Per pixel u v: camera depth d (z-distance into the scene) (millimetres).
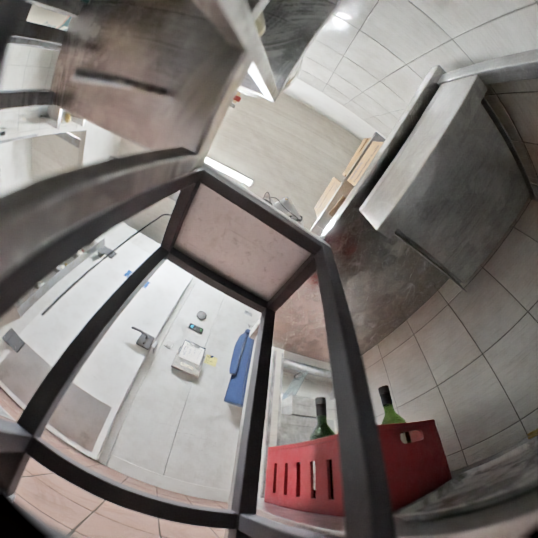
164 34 158
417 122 433
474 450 247
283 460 337
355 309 756
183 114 217
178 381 1332
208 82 198
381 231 414
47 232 66
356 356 247
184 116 218
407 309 760
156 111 212
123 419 829
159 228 2905
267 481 315
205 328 1916
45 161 2208
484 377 369
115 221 192
